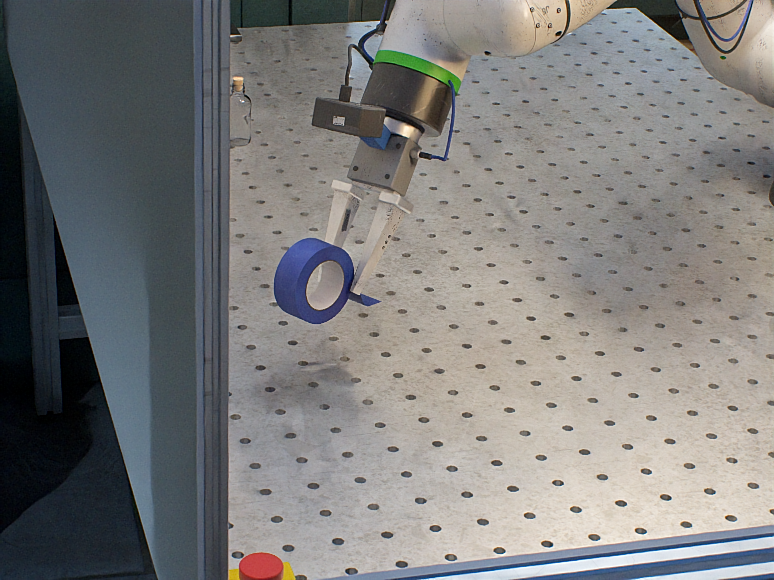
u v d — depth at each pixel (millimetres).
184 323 1355
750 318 2181
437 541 1728
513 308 2177
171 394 1457
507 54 1904
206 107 1227
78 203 2035
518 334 2117
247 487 1798
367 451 1869
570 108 2799
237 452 1856
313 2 3187
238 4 3152
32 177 3031
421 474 1834
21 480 3096
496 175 2545
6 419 3272
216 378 1336
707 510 1798
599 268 2288
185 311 1345
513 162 2591
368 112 1896
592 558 538
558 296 2214
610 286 2243
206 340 1313
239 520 1745
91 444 3210
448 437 1901
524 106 2798
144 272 1547
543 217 2422
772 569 536
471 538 1735
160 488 1576
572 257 2314
